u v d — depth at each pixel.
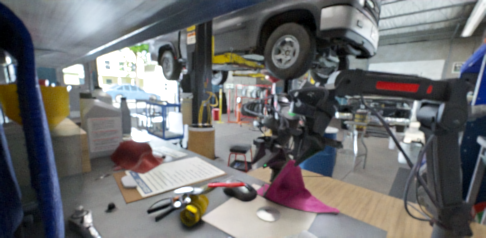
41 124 0.125
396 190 2.580
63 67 1.035
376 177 2.997
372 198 0.803
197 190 0.460
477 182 1.705
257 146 0.666
